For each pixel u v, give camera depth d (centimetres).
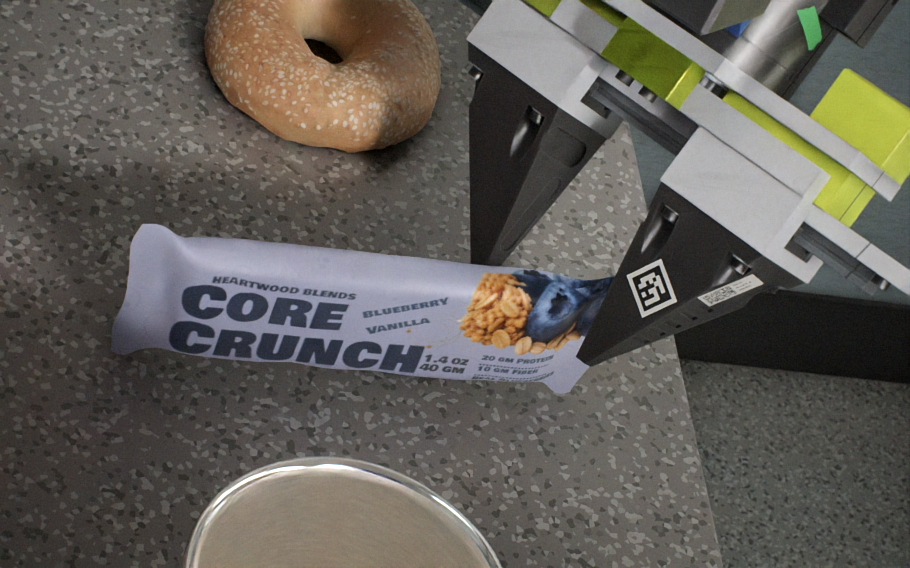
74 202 80.7
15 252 78.5
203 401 76.8
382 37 86.7
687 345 212.2
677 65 73.2
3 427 73.8
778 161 72.1
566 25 76.5
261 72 84.1
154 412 75.9
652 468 80.5
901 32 186.5
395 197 85.2
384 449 77.7
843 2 73.6
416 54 86.3
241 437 76.3
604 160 89.7
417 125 86.1
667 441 81.5
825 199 72.2
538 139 76.9
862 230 204.1
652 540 78.5
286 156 85.0
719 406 211.5
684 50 73.2
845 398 216.7
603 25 75.8
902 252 206.8
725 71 73.0
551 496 78.4
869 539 206.5
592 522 78.2
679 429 82.0
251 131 85.3
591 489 79.1
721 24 67.6
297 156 85.1
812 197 72.0
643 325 74.9
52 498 72.7
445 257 84.1
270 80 84.1
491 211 78.3
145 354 77.3
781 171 72.0
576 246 86.3
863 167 71.9
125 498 73.5
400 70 85.5
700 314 75.2
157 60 86.2
